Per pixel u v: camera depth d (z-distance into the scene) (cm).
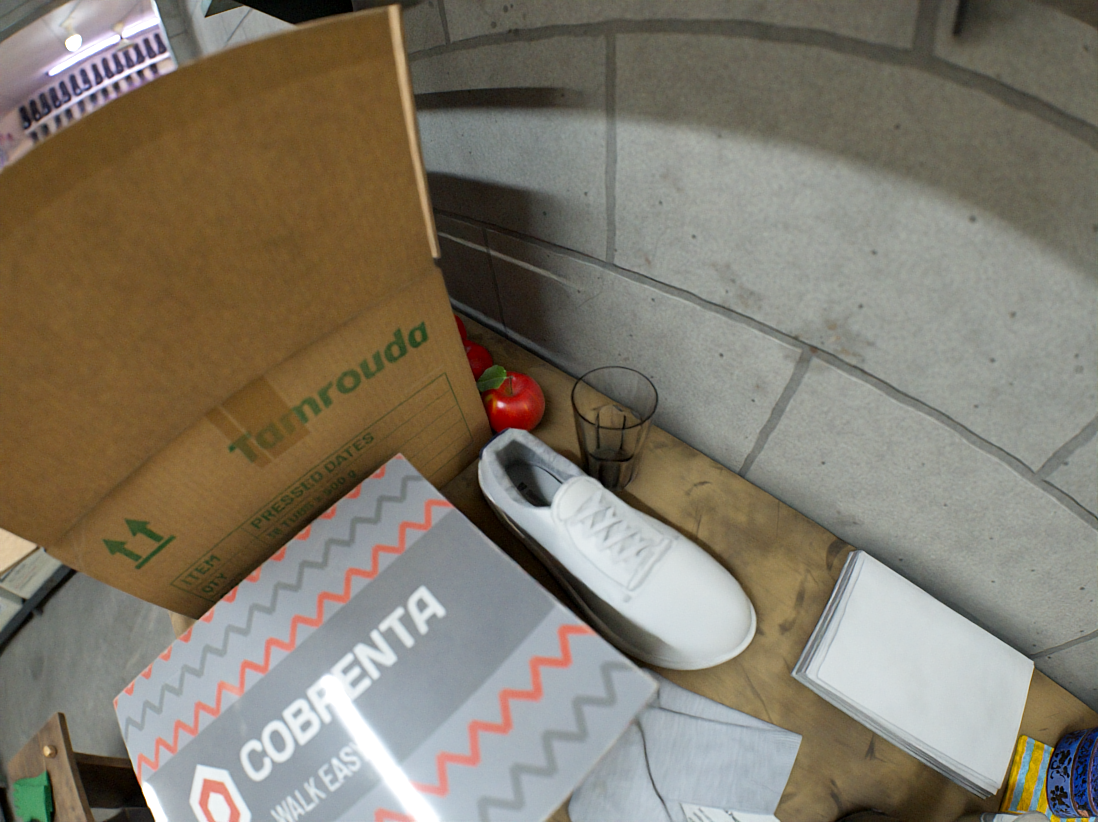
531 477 41.6
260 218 17.0
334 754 17.7
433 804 16.1
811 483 35.9
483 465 35.5
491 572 24.9
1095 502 14.4
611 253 36.6
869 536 33.7
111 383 14.9
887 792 20.0
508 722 19.0
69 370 12.7
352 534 27.4
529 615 23.0
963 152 13.2
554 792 16.4
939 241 16.9
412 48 34.6
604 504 30.1
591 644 21.5
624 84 24.5
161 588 22.7
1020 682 20.5
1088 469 14.4
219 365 19.9
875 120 15.6
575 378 55.9
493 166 39.6
